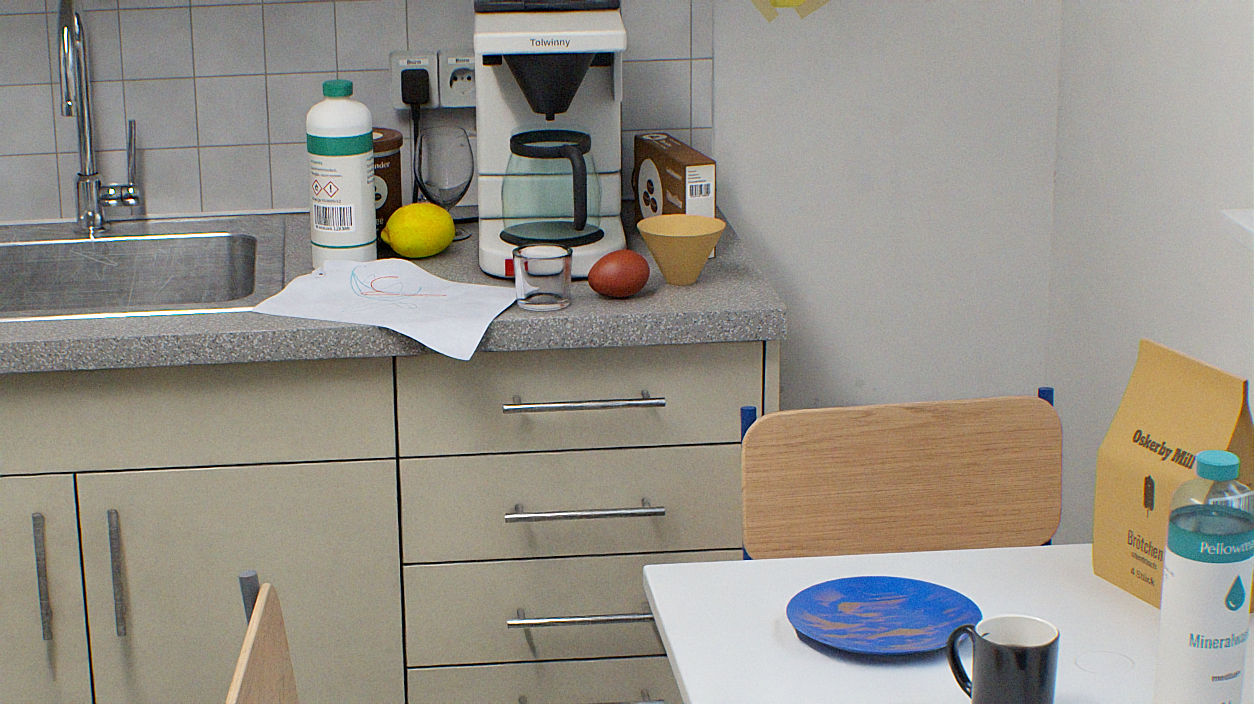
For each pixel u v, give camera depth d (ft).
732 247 11.081
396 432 10.447
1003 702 7.628
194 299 11.566
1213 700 7.343
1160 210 10.554
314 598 10.587
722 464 10.508
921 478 10.207
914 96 11.900
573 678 10.800
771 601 8.747
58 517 10.382
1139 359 8.685
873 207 12.076
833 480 10.157
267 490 10.406
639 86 11.762
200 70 11.590
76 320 10.232
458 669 10.747
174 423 10.277
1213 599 7.230
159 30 11.511
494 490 10.477
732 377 10.378
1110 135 11.176
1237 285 9.689
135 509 10.394
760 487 10.122
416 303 10.326
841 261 12.159
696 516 10.581
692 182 10.767
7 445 10.258
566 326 10.115
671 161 10.875
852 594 8.698
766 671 8.197
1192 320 10.229
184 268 11.522
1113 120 11.121
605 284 10.256
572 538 10.576
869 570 8.994
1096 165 11.407
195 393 10.239
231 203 11.819
